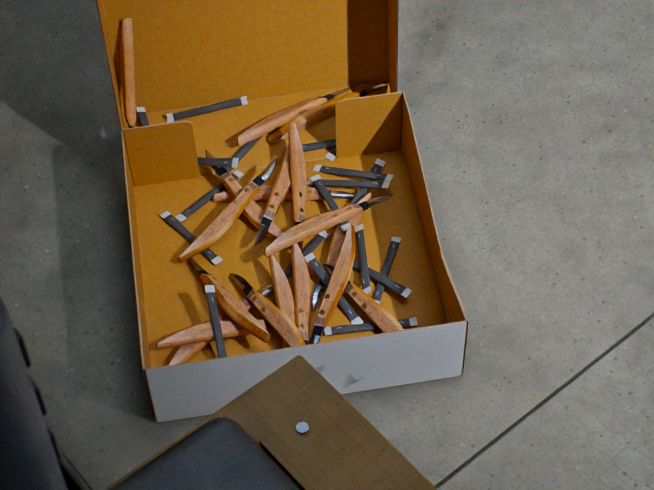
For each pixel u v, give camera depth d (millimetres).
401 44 1923
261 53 1751
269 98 1796
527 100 1839
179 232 1673
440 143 1787
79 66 1907
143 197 1716
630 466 1452
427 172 1752
